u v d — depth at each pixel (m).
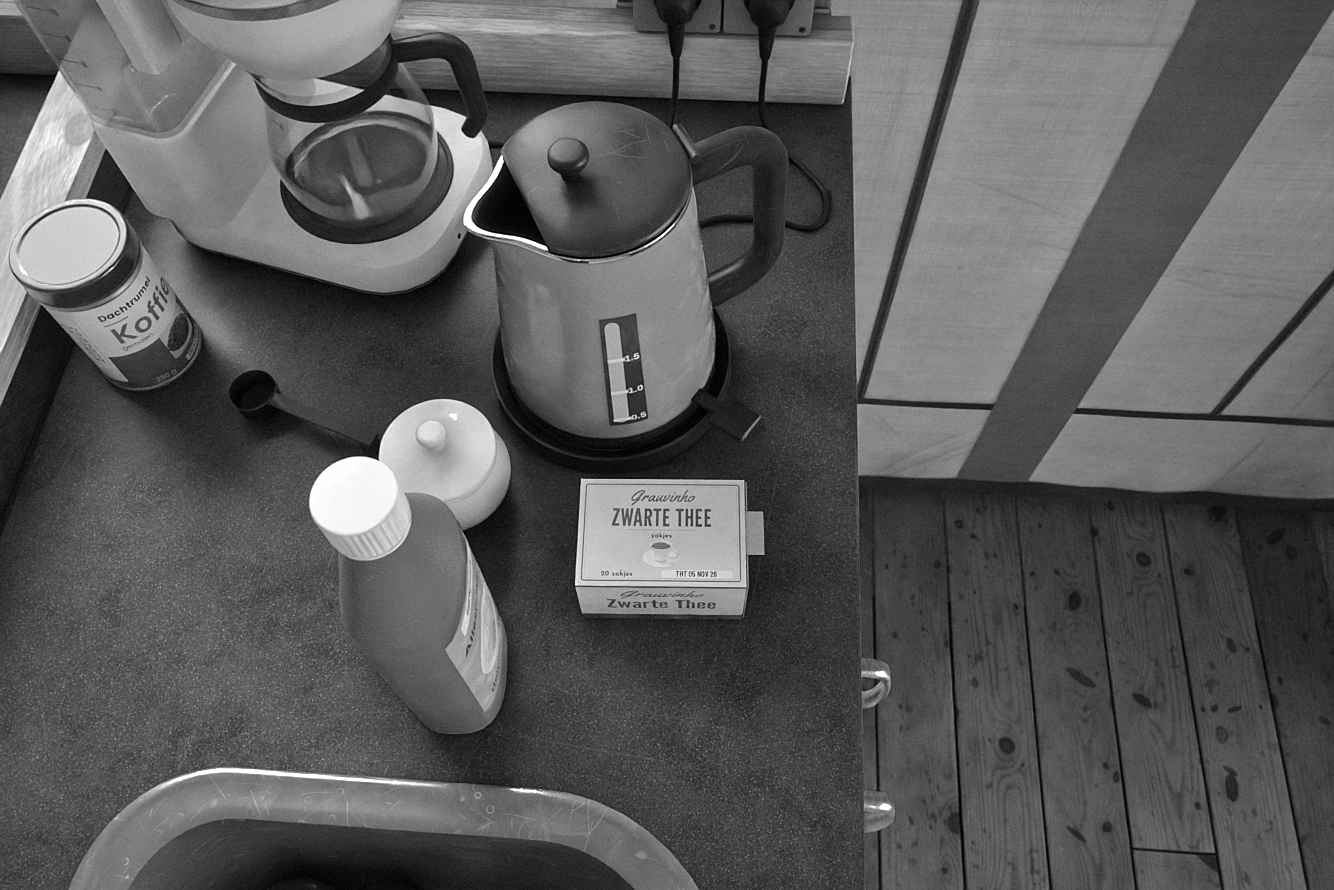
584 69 0.935
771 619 0.733
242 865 0.752
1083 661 1.662
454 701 0.631
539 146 0.641
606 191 0.622
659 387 0.729
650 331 0.679
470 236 0.893
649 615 0.730
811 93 0.941
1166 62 0.994
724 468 0.788
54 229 0.740
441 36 0.766
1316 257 1.220
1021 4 0.951
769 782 0.683
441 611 0.543
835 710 0.704
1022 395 1.515
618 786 0.684
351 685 0.718
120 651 0.732
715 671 0.717
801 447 0.794
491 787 0.684
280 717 0.709
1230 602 1.700
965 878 1.522
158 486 0.790
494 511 0.775
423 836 0.678
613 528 0.700
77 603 0.749
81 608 0.747
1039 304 1.331
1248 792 1.566
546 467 0.791
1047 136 1.084
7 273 0.797
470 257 0.882
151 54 0.691
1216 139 1.070
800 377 0.822
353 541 0.480
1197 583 1.716
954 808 1.564
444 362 0.835
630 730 0.700
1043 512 1.779
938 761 1.596
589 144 0.639
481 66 0.941
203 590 0.752
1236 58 0.981
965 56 1.004
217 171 0.818
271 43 0.656
